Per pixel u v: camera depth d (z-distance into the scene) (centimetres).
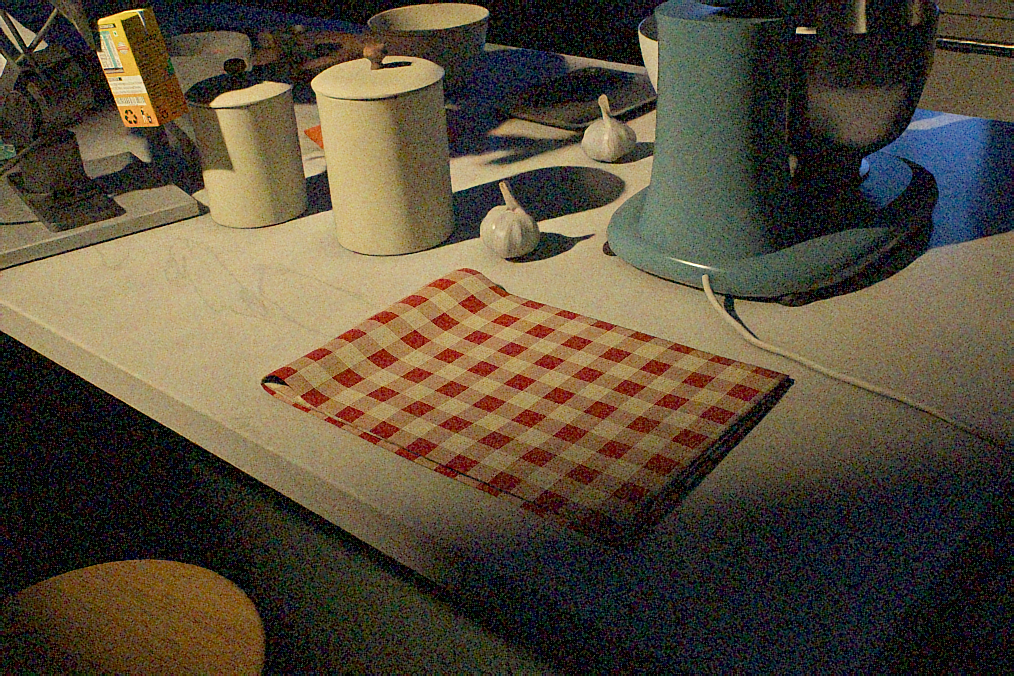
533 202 113.6
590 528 65.5
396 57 104.2
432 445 73.4
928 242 99.0
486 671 129.9
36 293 101.0
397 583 136.0
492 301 91.9
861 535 63.8
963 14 240.7
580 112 134.3
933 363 80.4
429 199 102.3
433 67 100.5
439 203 103.5
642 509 66.0
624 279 96.0
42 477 214.5
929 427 73.1
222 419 79.5
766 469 70.1
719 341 85.2
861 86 93.4
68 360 94.5
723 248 90.3
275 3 376.2
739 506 66.9
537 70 159.7
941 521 64.5
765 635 57.2
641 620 58.8
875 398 76.7
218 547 169.3
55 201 114.3
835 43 91.7
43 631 100.0
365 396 79.6
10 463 213.1
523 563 63.4
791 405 76.5
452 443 73.4
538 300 93.4
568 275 97.5
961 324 85.3
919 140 123.2
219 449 81.3
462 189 118.2
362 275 100.1
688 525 65.6
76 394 183.7
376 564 137.4
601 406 76.8
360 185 100.3
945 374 78.9
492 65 163.8
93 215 110.5
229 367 86.3
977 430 70.3
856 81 93.2
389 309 88.9
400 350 85.2
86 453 192.1
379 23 153.0
